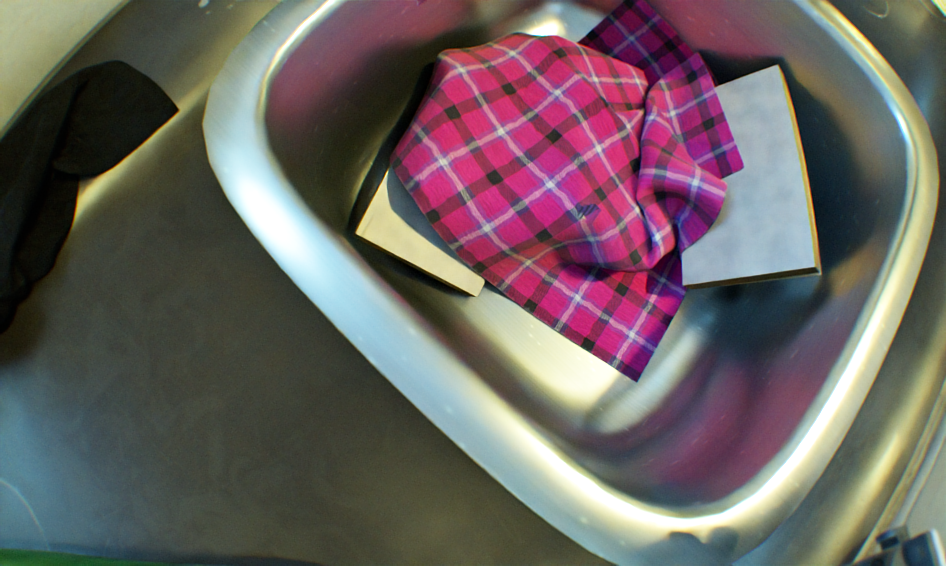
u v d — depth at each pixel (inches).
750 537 7.31
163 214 8.14
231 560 6.90
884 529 40.90
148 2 9.26
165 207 8.17
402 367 7.73
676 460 10.45
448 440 7.58
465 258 13.62
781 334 11.17
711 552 7.25
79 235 7.95
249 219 8.13
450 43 14.52
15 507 6.60
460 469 7.49
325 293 7.92
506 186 12.96
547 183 12.82
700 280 13.29
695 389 13.25
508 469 7.46
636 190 13.66
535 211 12.72
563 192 12.60
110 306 7.70
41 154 7.04
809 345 9.62
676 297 15.01
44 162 7.17
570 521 7.31
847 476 7.66
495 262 13.83
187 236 8.07
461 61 13.35
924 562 3.69
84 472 6.98
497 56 14.12
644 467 10.77
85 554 6.60
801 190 11.18
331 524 7.17
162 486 7.08
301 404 7.57
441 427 7.60
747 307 14.09
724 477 8.38
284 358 7.72
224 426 7.41
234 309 7.84
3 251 6.35
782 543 7.35
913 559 3.81
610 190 13.20
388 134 15.19
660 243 13.24
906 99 9.78
